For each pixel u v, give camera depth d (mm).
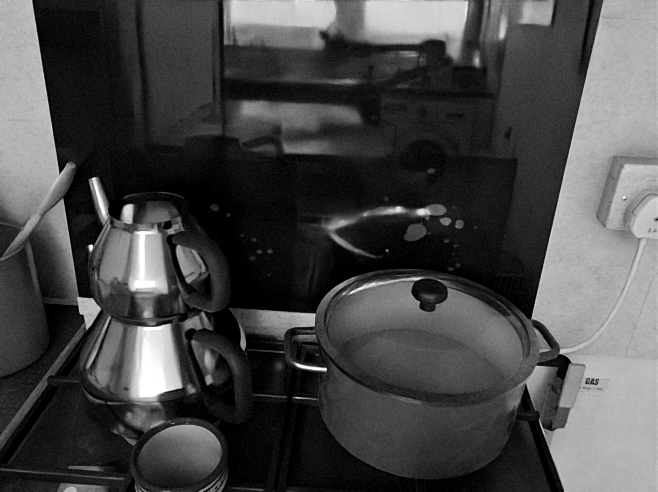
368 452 562
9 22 666
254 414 685
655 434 910
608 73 654
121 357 560
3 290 657
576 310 803
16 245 680
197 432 519
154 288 529
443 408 510
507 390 518
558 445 933
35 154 741
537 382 876
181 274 539
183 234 523
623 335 818
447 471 553
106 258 535
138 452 485
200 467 531
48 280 831
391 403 520
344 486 600
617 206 691
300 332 620
